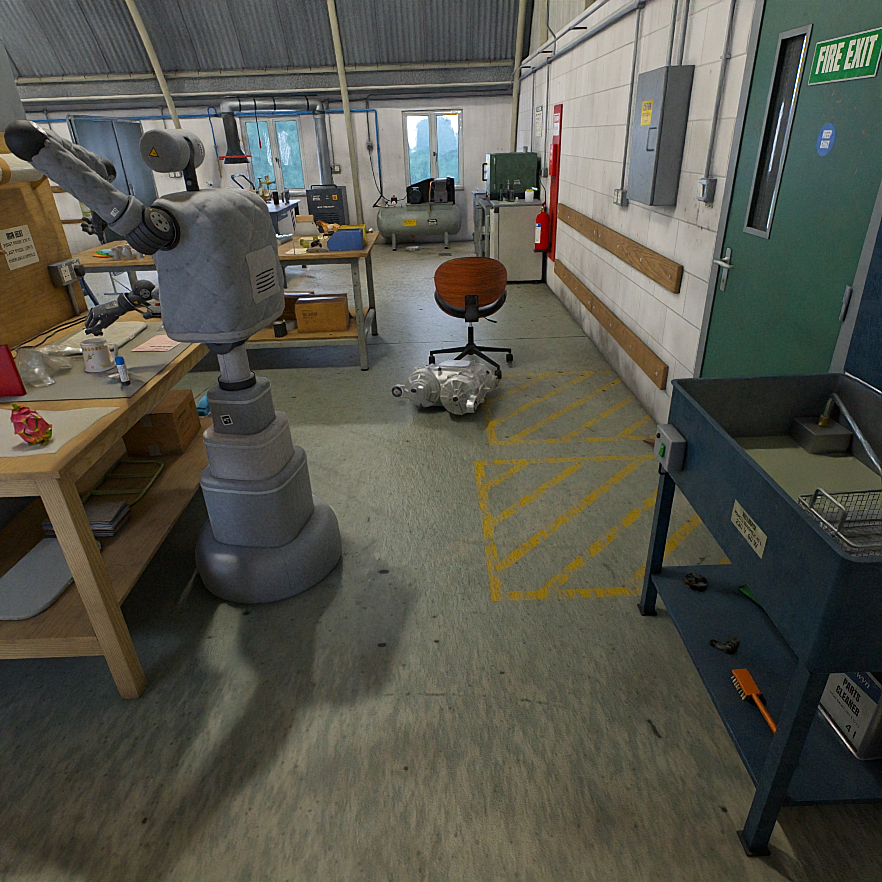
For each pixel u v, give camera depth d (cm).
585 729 173.8
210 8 751.3
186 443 283.4
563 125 567.6
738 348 252.4
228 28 771.8
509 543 253.8
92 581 167.1
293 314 482.8
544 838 147.4
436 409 380.4
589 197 482.9
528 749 168.8
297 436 352.1
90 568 165.1
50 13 751.2
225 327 185.2
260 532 223.3
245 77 819.4
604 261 446.8
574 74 517.3
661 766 163.0
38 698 189.9
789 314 214.9
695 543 249.7
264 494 215.7
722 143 259.0
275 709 183.4
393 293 666.5
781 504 122.7
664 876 139.0
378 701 184.8
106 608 171.9
